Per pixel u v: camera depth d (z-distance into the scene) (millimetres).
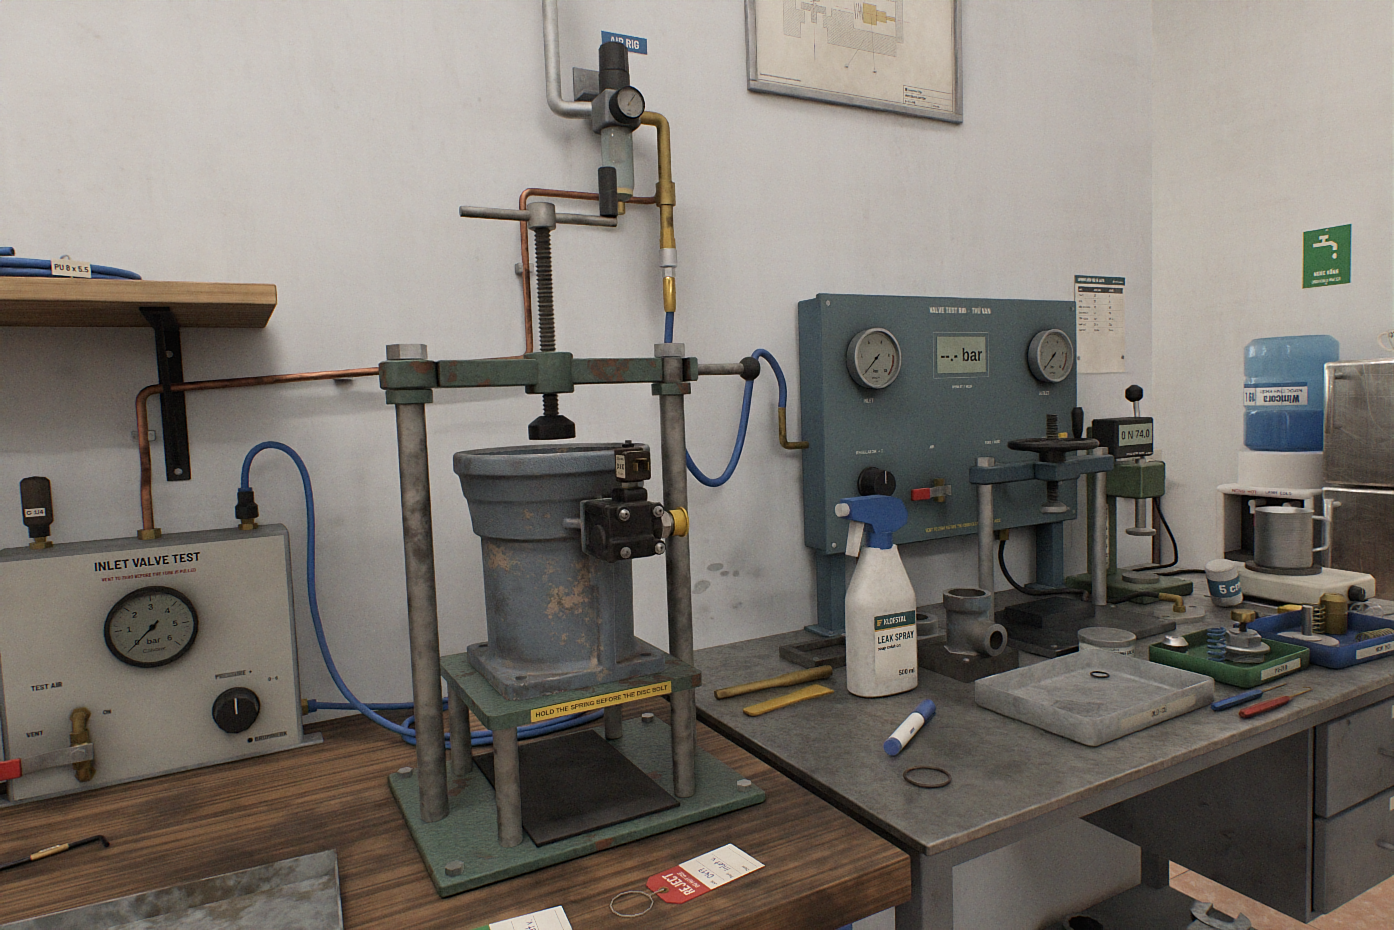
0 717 857
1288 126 3114
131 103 951
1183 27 3419
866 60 1418
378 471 1090
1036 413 1543
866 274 1444
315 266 1045
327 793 865
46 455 929
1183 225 3472
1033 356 1510
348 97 1054
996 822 763
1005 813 773
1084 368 1708
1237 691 1053
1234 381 3338
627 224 1236
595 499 730
